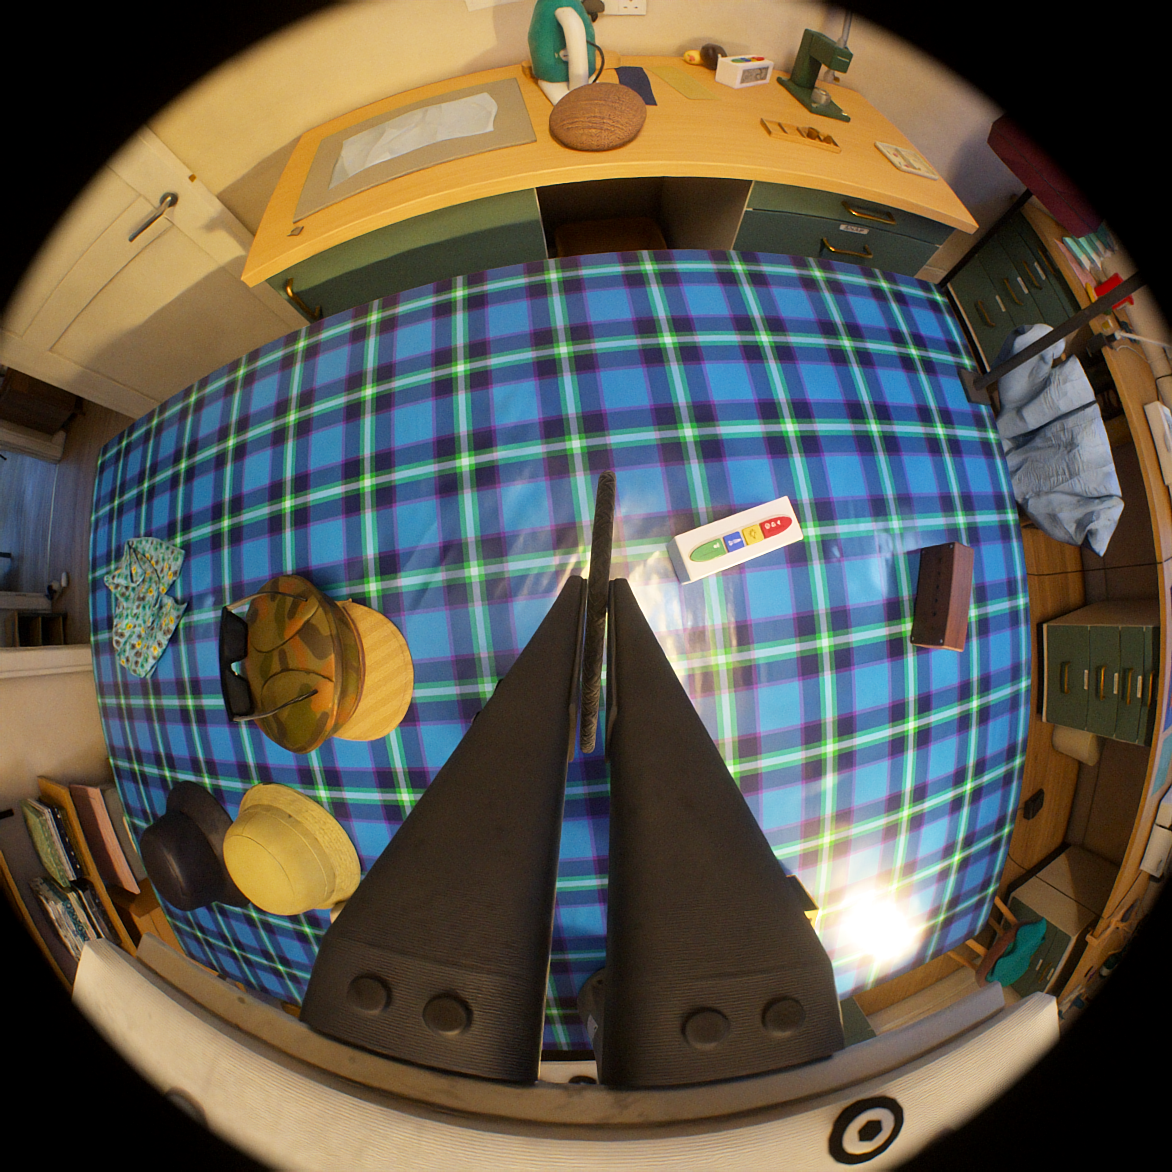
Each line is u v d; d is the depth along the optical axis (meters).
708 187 0.673
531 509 0.564
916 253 0.608
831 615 0.543
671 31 0.370
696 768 0.062
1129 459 0.783
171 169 0.306
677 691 0.079
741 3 0.238
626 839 0.053
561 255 1.040
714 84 0.447
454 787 0.057
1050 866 1.080
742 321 0.556
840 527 0.544
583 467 0.562
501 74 0.470
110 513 0.613
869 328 0.546
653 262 0.564
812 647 0.543
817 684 0.542
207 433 0.597
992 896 0.506
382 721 0.556
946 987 1.118
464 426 0.571
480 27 0.334
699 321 0.559
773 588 0.548
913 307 0.542
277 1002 1.169
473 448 0.569
